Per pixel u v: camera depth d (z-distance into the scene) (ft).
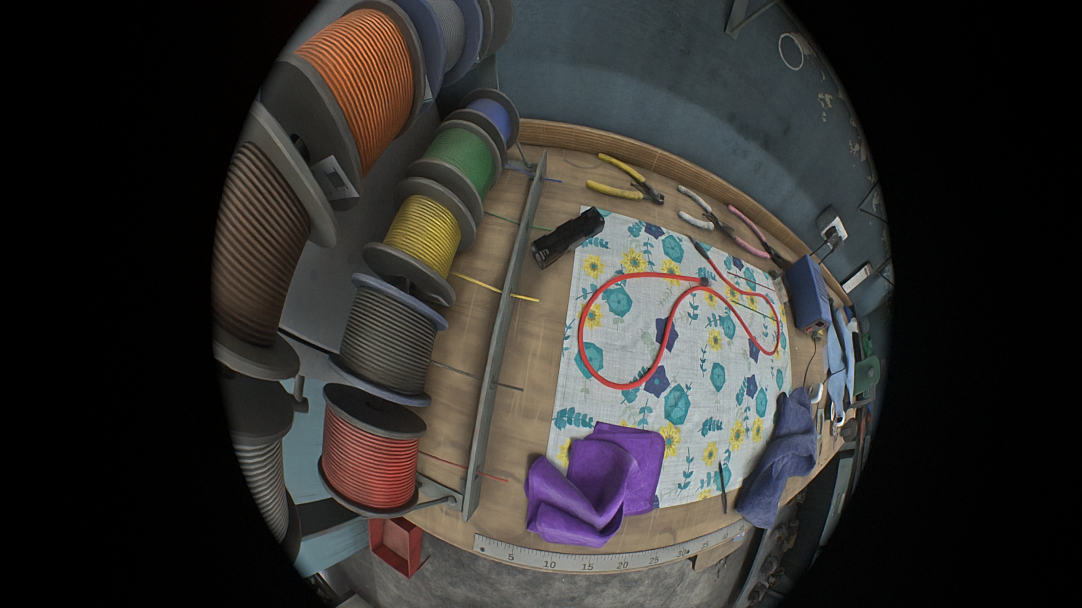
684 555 0.509
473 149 0.646
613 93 0.946
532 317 0.892
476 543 0.553
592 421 0.758
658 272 0.969
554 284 0.945
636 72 0.797
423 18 0.181
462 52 0.392
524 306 0.906
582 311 0.906
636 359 0.844
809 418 0.532
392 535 1.829
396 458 0.368
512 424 0.747
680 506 0.618
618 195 1.119
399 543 1.791
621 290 0.946
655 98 0.890
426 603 1.465
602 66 0.821
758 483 0.516
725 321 0.915
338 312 0.627
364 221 0.718
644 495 0.644
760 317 0.934
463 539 0.555
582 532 0.502
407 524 1.839
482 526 0.589
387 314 0.423
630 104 0.975
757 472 0.575
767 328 0.910
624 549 0.562
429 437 0.699
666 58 0.665
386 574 1.541
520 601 1.863
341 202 0.268
